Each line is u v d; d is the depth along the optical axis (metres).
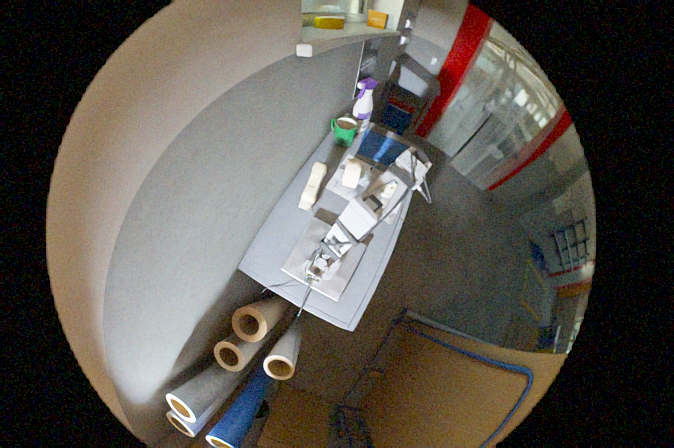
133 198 0.116
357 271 0.498
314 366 1.282
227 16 0.053
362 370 1.269
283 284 0.483
